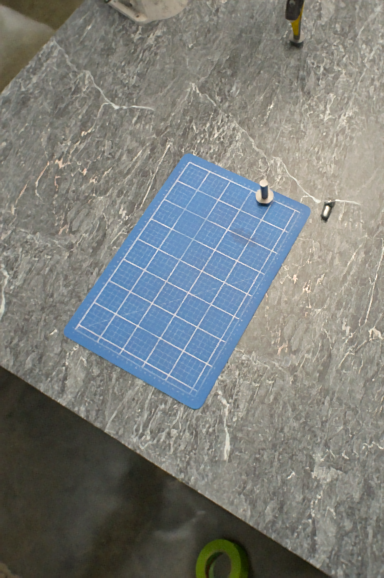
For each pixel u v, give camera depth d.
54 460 1.649
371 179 1.154
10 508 1.601
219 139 1.211
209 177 1.171
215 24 1.345
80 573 1.527
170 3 1.335
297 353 1.016
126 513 1.582
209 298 1.063
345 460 0.940
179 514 1.575
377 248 1.092
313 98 1.244
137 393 1.000
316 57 1.291
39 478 1.630
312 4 1.357
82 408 0.994
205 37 1.330
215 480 0.936
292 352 1.017
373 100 1.235
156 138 1.220
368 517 0.903
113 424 0.980
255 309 1.050
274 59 1.294
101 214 1.150
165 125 1.232
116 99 1.268
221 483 0.934
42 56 1.329
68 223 1.145
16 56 2.288
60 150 1.218
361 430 0.958
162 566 1.525
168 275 1.086
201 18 1.355
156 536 1.556
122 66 1.306
